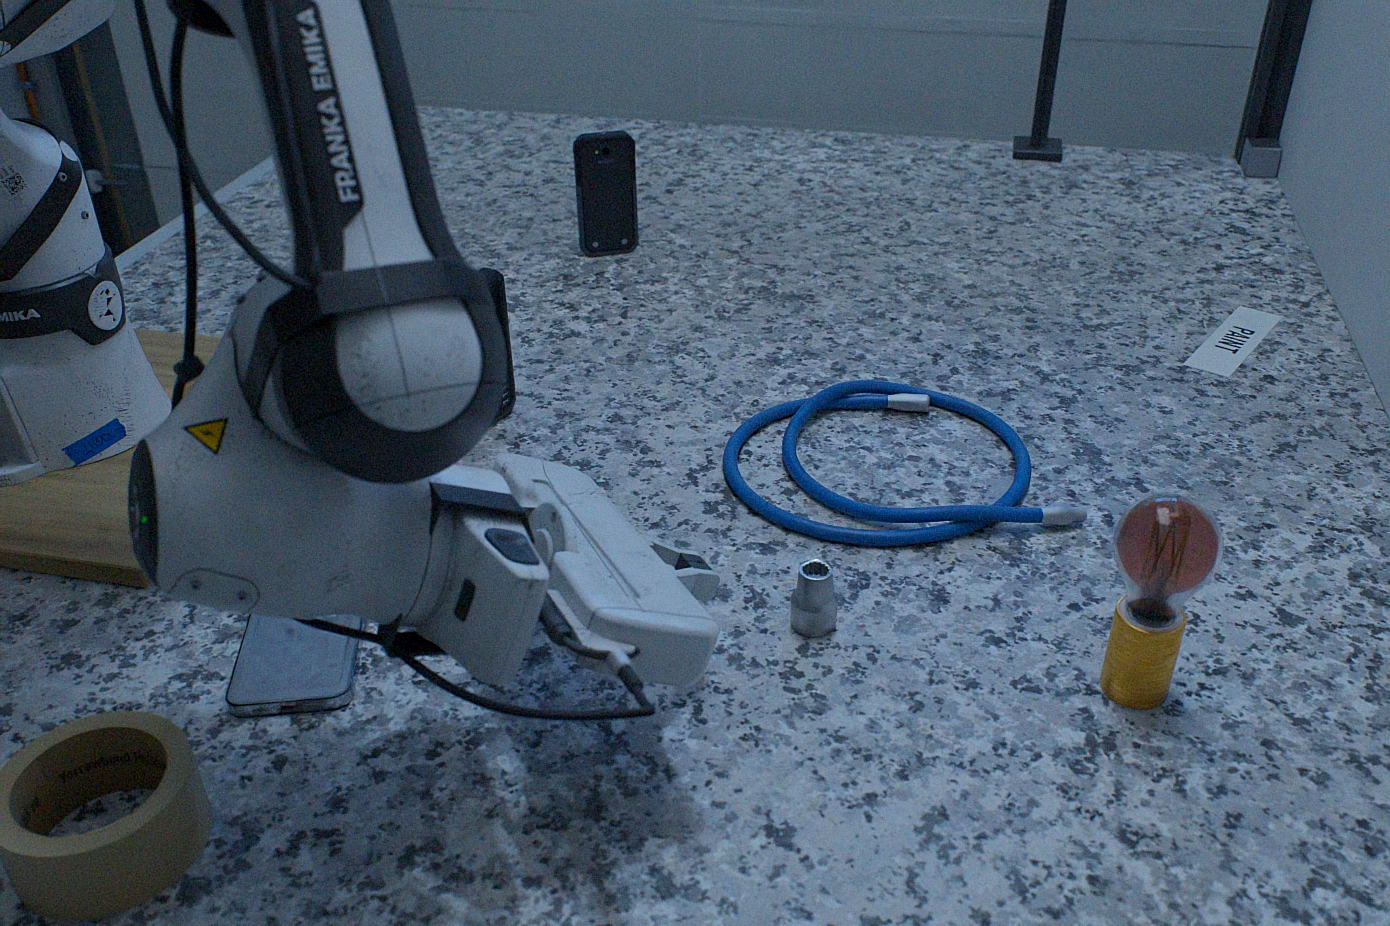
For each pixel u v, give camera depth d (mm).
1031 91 2093
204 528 568
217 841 674
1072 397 1068
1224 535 899
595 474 974
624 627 627
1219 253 1322
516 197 1481
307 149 511
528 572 602
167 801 634
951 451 998
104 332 946
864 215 1422
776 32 2143
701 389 1086
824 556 883
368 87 525
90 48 2477
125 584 860
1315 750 722
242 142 2509
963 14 2055
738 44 2169
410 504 622
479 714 753
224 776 713
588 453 1000
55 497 924
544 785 705
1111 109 2078
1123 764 714
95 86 2520
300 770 717
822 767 715
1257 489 948
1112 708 752
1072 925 624
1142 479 961
